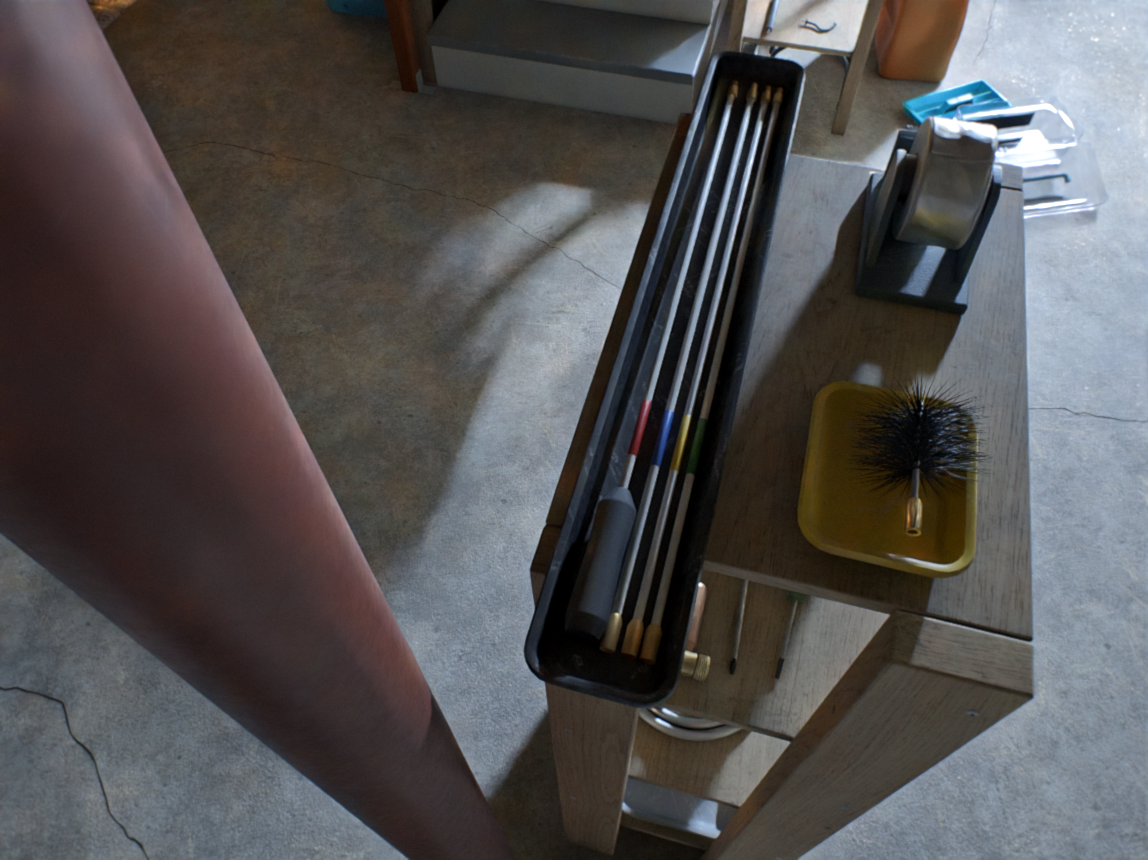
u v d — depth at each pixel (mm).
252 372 247
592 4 2729
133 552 240
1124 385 2119
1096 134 2659
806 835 1000
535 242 2424
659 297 715
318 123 2737
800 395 662
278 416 268
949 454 568
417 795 564
